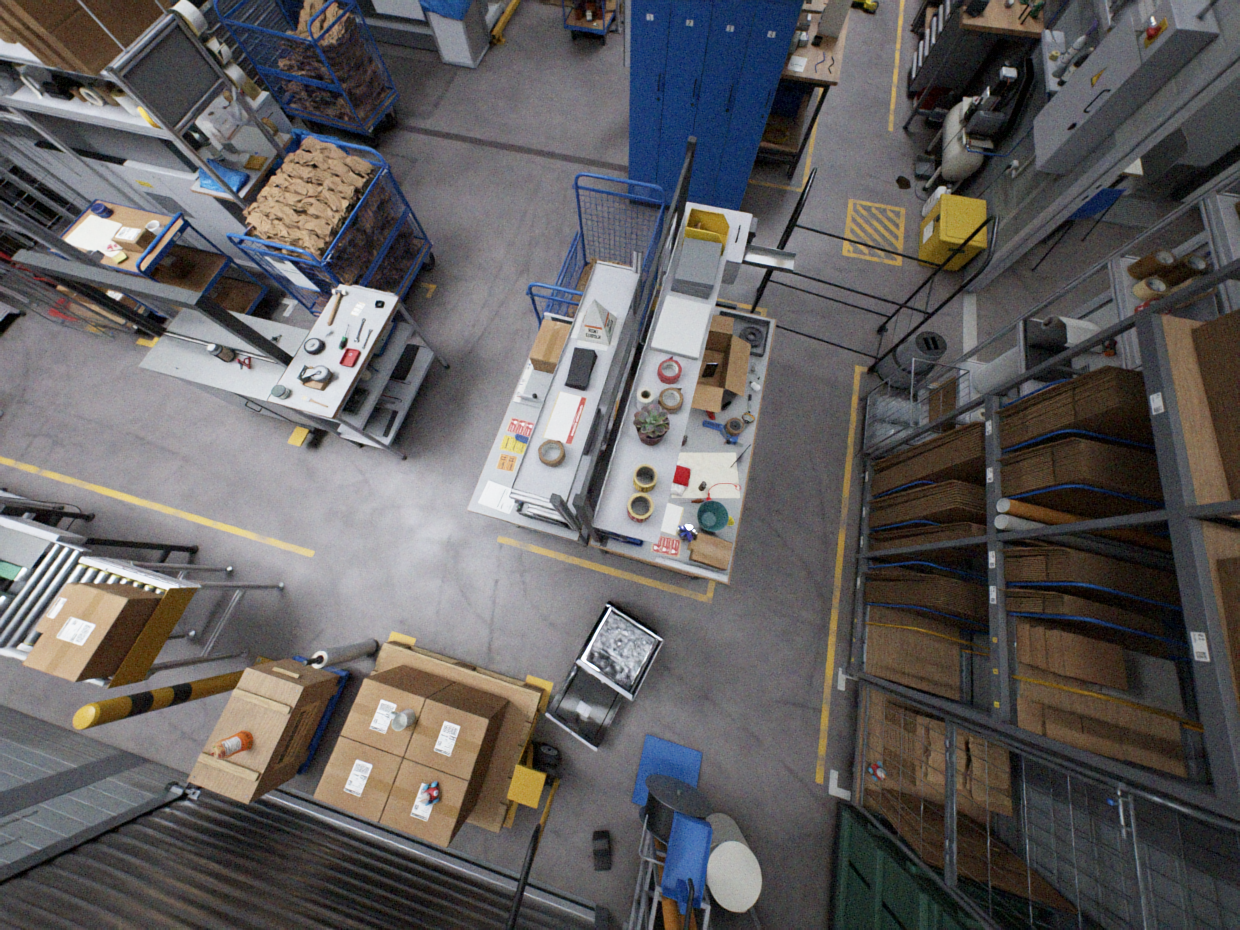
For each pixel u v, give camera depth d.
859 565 2.967
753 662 2.838
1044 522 1.888
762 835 2.521
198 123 3.281
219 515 3.244
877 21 5.279
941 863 1.925
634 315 2.331
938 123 4.579
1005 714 1.672
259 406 3.100
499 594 3.012
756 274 3.962
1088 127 2.763
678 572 2.882
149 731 2.758
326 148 2.968
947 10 4.211
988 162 3.998
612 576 3.043
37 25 2.058
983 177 4.010
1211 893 1.545
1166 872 1.667
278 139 3.222
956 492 2.255
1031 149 3.467
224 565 3.113
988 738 1.727
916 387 3.434
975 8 3.762
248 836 2.230
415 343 3.756
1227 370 1.364
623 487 1.705
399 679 2.456
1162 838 1.698
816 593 2.982
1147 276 1.989
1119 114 2.668
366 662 2.875
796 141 4.224
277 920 1.838
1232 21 2.236
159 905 1.771
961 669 2.709
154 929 1.681
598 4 4.911
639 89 3.264
